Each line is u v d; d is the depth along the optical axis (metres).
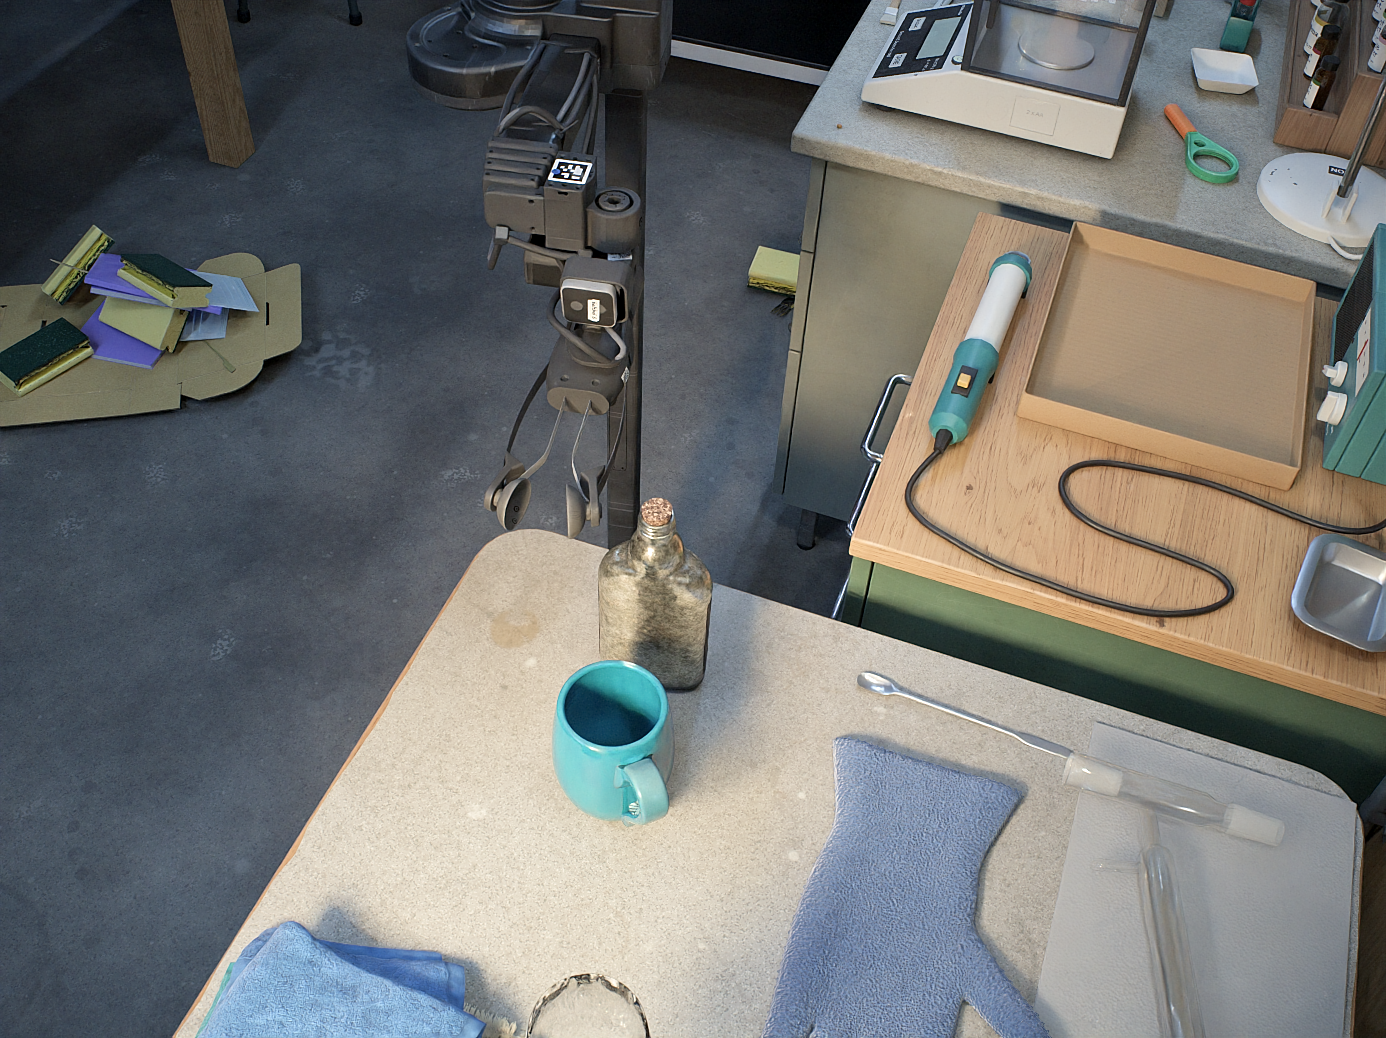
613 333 1.085
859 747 1.066
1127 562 1.191
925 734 1.093
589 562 1.199
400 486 2.258
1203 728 1.214
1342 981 0.960
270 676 1.995
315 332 2.508
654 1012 0.932
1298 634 1.144
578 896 0.988
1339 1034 0.933
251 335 2.440
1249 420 1.316
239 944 0.952
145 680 1.981
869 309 1.798
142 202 2.758
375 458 2.299
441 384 2.427
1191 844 1.031
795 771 1.065
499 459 2.308
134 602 2.076
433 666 1.118
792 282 2.586
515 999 0.934
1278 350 1.389
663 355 2.501
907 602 1.238
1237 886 1.008
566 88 1.189
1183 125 1.659
